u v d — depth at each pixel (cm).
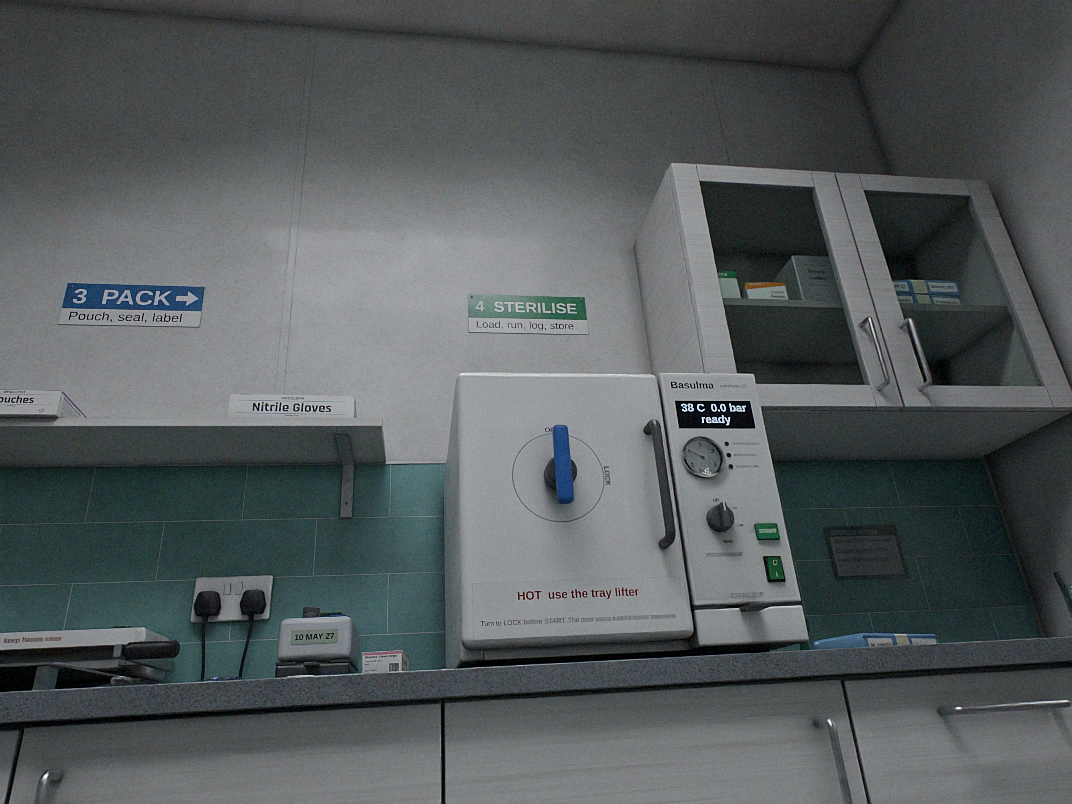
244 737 82.9
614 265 192.7
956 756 93.4
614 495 102.7
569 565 97.6
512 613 93.9
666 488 99.7
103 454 145.9
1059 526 162.9
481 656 95.4
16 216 173.3
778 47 230.3
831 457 174.8
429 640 146.0
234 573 146.0
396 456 161.9
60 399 133.6
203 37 205.4
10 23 197.5
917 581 166.6
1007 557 172.4
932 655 96.5
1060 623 162.5
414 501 157.5
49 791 78.1
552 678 88.4
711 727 90.6
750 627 98.1
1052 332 164.9
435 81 211.2
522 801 84.2
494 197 196.4
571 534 99.4
